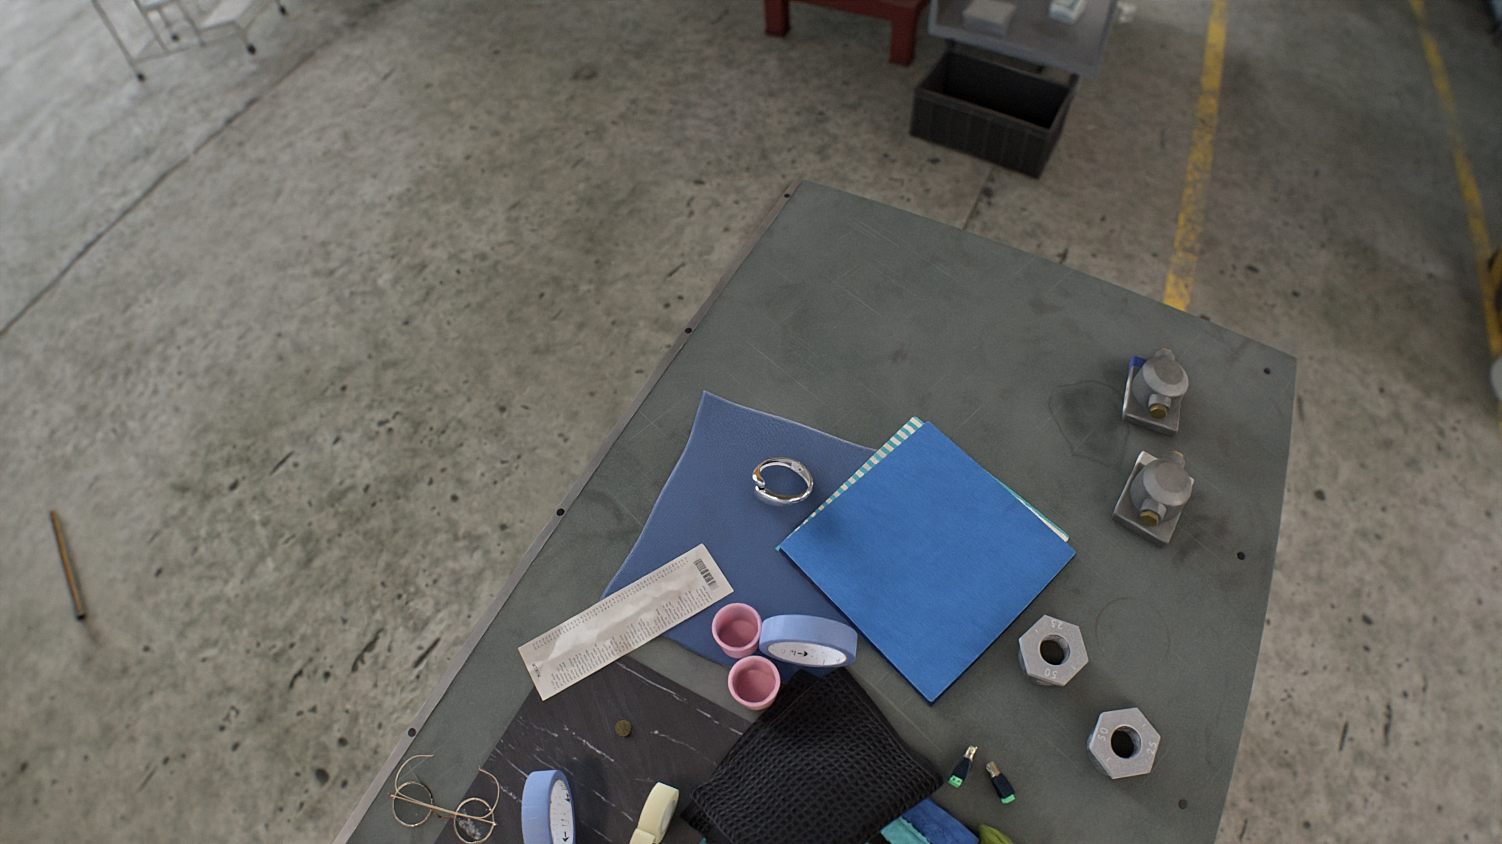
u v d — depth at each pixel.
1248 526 0.797
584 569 0.836
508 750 0.730
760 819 0.631
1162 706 0.701
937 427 0.903
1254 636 0.727
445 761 0.727
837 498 0.855
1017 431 0.891
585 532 0.861
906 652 0.754
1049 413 0.901
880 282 1.033
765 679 0.754
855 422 0.915
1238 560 0.776
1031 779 0.678
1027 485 0.852
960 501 0.841
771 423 0.921
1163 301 2.052
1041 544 0.805
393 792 0.710
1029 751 0.693
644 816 0.641
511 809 0.697
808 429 0.912
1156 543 0.793
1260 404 0.884
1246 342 0.939
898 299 1.015
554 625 0.803
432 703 0.760
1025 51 2.476
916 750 0.706
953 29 2.554
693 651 0.776
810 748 0.680
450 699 0.763
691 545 0.843
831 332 0.991
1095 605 0.767
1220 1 3.054
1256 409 0.881
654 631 0.791
